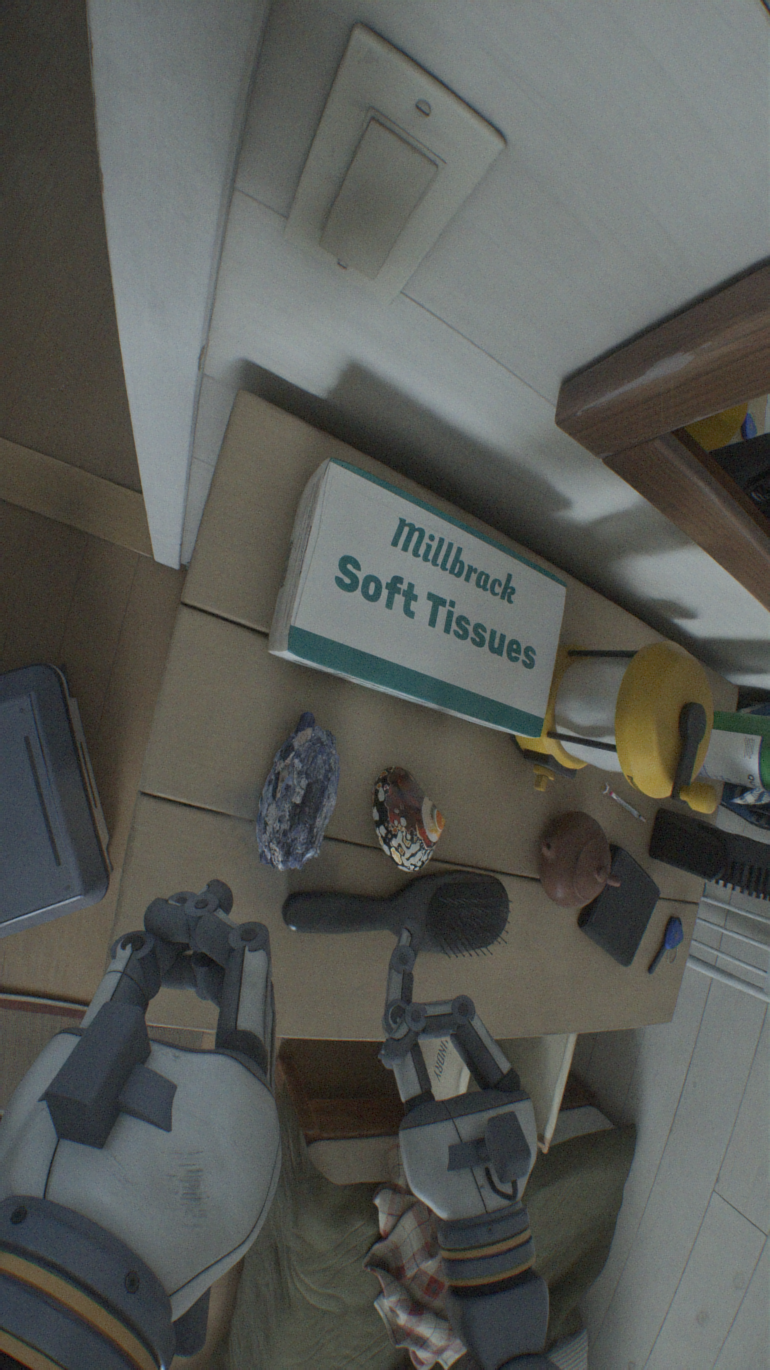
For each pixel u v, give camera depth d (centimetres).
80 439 119.2
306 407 41.8
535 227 20.4
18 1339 6.8
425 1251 97.9
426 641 36.1
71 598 120.4
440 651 36.6
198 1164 11.6
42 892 97.4
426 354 31.2
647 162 15.9
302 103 17.8
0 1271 7.8
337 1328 101.6
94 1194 9.9
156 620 129.5
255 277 28.6
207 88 16.3
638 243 19.2
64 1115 10.7
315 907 39.1
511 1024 50.6
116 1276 8.7
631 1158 145.5
